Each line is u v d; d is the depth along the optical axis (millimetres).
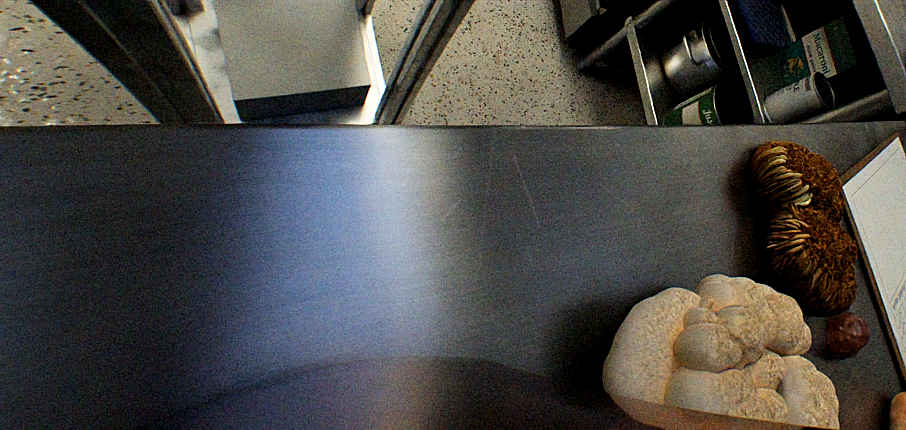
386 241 117
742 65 912
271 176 102
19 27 601
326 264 104
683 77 1141
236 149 99
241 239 94
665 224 199
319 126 115
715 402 118
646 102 1121
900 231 393
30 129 83
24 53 594
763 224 250
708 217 221
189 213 90
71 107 597
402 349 109
